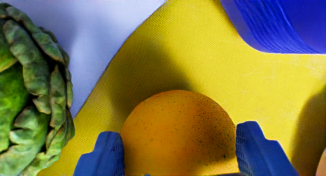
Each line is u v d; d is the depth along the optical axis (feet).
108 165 0.402
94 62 0.741
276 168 0.352
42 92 0.486
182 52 0.778
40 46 0.517
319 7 0.393
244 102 0.823
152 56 0.764
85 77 0.739
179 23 0.772
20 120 0.449
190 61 0.784
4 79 0.437
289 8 0.469
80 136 0.739
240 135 0.476
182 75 0.783
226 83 0.809
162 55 0.768
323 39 0.436
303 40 0.494
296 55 0.849
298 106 0.861
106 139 0.468
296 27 0.482
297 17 0.462
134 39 0.752
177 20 0.771
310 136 0.878
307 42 0.488
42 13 0.706
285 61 0.842
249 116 0.829
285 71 0.844
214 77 0.801
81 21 0.728
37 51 0.509
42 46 0.519
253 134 0.444
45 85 0.485
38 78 0.479
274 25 0.556
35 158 0.533
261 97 0.833
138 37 0.754
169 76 0.776
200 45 0.787
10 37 0.454
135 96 0.761
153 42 0.762
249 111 0.828
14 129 0.443
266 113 0.839
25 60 0.469
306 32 0.464
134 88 0.759
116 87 0.751
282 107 0.849
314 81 0.868
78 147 0.740
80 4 0.725
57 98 0.516
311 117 0.874
